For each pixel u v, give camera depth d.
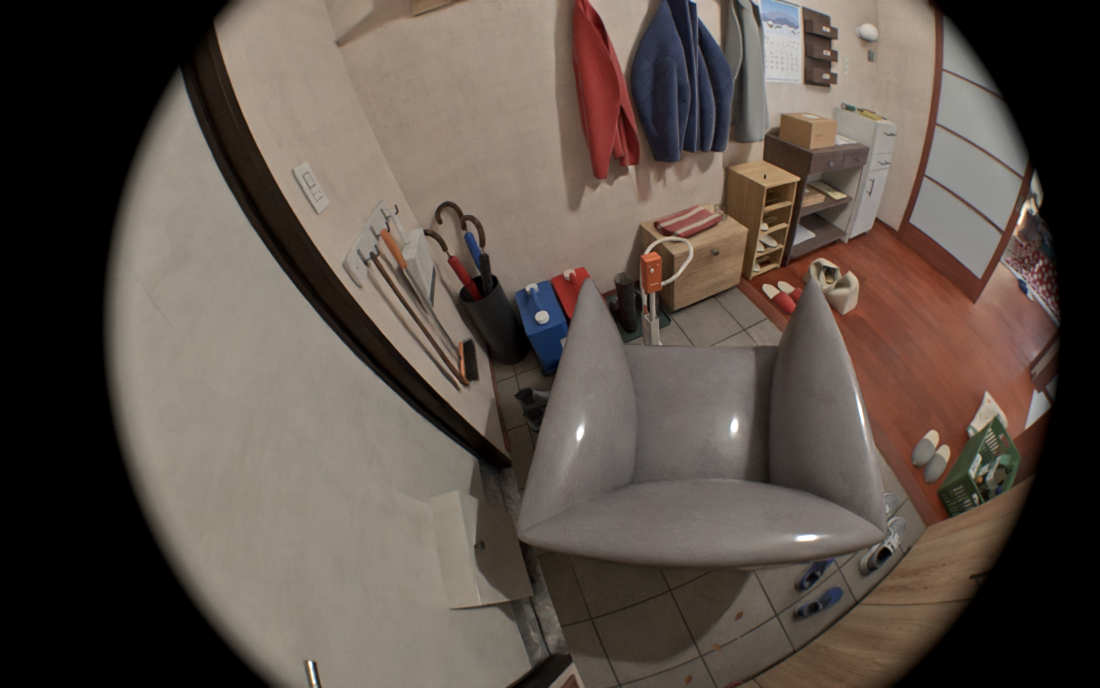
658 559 0.395
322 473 0.377
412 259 0.842
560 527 0.463
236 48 0.164
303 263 0.453
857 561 0.648
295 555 0.234
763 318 1.538
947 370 0.957
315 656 0.141
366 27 0.597
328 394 0.479
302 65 0.405
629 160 1.295
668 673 0.588
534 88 0.999
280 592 0.170
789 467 0.532
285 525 0.248
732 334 1.515
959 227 1.080
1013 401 0.581
